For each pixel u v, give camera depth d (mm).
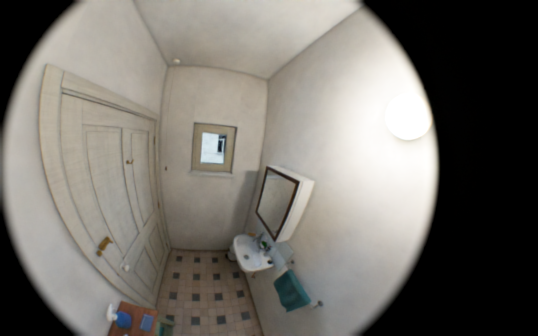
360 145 258
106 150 420
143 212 840
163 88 961
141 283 556
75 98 179
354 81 214
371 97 163
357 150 275
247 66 865
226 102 1081
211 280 1100
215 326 507
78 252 182
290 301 337
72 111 185
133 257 570
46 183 115
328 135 435
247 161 1280
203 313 647
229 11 291
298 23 254
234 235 1585
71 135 205
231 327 495
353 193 286
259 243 983
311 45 364
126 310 234
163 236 1290
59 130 149
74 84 147
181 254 1469
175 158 1183
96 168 359
